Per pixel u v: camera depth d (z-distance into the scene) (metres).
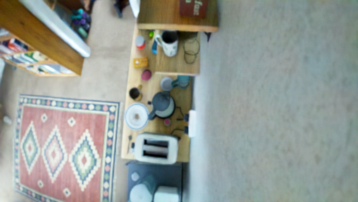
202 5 0.321
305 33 0.097
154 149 0.832
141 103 1.070
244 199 0.188
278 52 0.134
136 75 1.106
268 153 0.145
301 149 0.100
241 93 0.223
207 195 0.421
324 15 0.076
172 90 1.091
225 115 0.299
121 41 2.087
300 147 0.101
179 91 1.091
